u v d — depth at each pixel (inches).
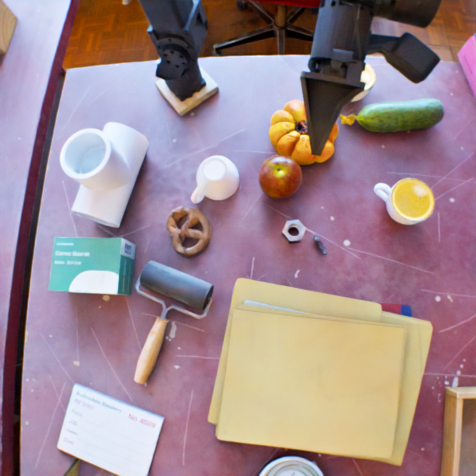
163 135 20.86
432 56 11.23
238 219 19.47
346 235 18.87
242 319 17.04
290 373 16.51
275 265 18.82
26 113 21.15
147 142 19.30
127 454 17.02
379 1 10.95
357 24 11.29
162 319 17.67
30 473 17.34
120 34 59.22
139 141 18.58
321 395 16.19
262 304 17.41
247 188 19.80
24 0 23.57
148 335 18.53
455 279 17.96
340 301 17.29
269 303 17.51
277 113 19.21
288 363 16.61
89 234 19.92
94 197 17.27
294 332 16.85
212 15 58.56
